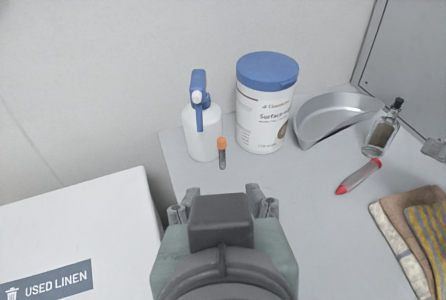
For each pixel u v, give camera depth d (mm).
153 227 423
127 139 562
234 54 518
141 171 506
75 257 385
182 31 448
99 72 440
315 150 526
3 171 490
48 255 385
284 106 440
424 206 380
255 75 407
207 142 464
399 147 529
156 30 430
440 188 439
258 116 446
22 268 367
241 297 94
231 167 497
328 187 462
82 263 378
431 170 483
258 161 507
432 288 315
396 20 507
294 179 475
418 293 319
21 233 409
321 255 376
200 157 493
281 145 527
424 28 455
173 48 463
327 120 589
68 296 343
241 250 118
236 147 535
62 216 435
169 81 505
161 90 512
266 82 395
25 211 440
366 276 351
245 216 122
